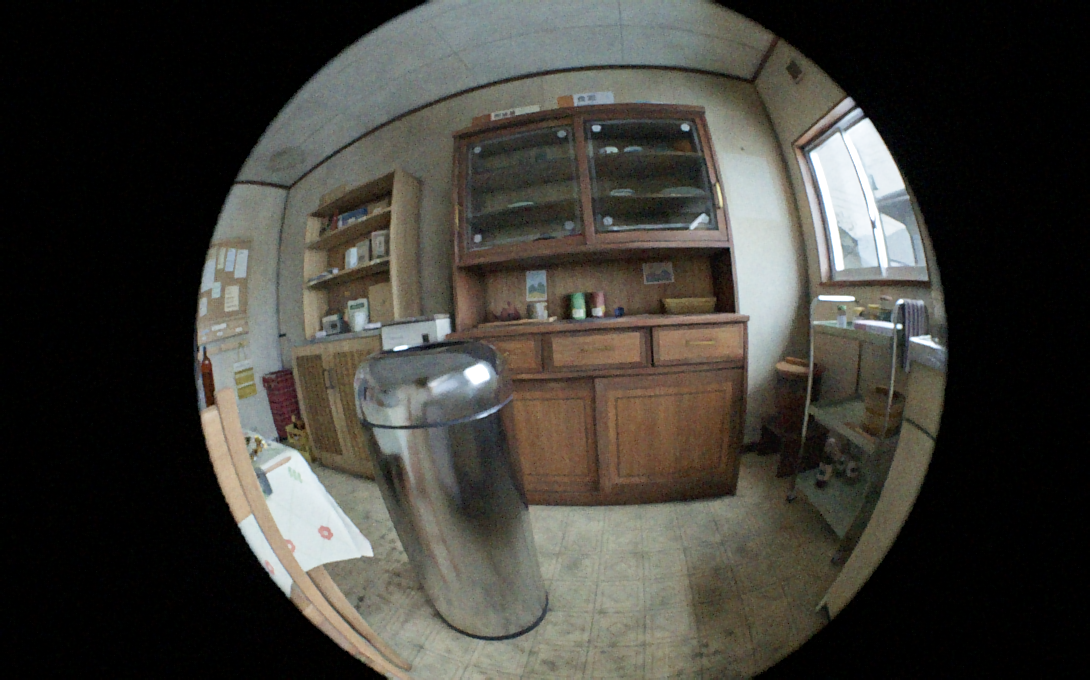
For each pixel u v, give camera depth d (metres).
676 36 0.995
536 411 1.350
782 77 0.900
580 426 1.335
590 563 0.982
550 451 1.367
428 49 0.961
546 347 1.279
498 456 0.613
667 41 1.069
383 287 1.620
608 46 1.194
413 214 1.638
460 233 1.377
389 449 0.517
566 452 1.359
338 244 1.773
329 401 1.489
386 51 0.798
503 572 0.605
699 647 0.496
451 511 0.544
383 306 1.635
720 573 0.801
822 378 1.380
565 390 1.319
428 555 0.550
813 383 1.233
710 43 0.980
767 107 1.283
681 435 1.264
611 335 1.232
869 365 0.933
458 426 0.546
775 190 1.420
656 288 1.589
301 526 0.287
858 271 1.028
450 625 0.619
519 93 1.521
